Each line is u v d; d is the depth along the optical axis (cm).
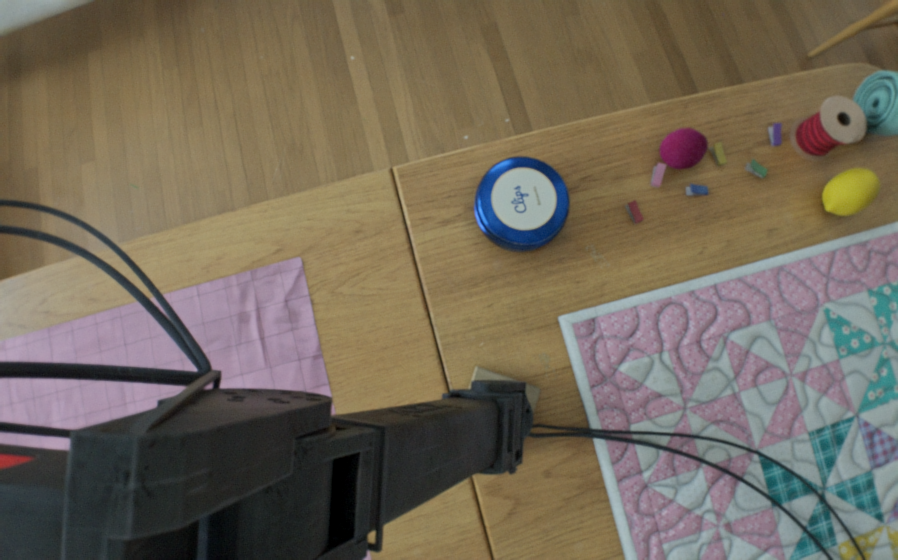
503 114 137.9
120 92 142.7
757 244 54.0
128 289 22.6
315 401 17.1
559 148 56.2
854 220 54.1
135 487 8.9
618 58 139.7
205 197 136.7
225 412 13.0
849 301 52.3
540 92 138.6
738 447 49.9
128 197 137.4
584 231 54.7
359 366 53.2
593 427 51.1
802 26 140.3
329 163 137.1
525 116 137.6
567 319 52.9
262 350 53.6
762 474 49.8
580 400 52.0
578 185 55.5
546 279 54.0
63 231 136.5
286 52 142.8
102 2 148.3
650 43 140.3
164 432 9.6
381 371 53.0
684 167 53.2
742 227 54.3
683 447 50.5
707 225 54.5
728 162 55.5
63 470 10.8
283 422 14.1
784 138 55.8
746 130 56.1
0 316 55.1
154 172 138.3
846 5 141.3
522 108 138.0
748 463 50.1
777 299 52.6
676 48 139.9
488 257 54.6
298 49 142.9
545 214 50.5
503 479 51.0
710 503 49.6
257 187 136.6
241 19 145.1
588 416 51.3
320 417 16.8
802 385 51.1
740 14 141.3
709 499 49.6
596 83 138.7
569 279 54.0
